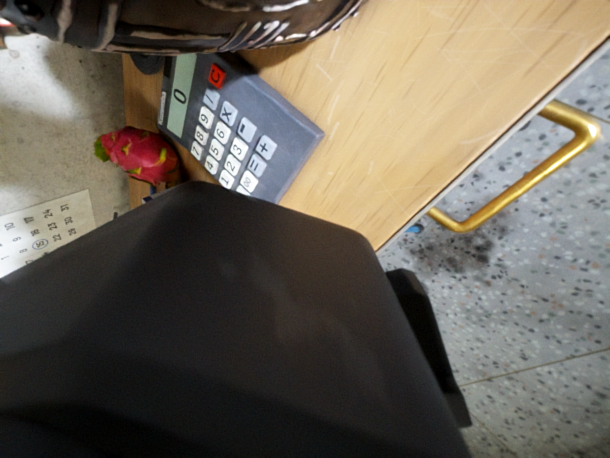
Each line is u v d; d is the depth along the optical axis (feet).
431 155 0.585
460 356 3.188
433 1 0.497
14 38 1.128
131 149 1.222
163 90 1.051
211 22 0.351
